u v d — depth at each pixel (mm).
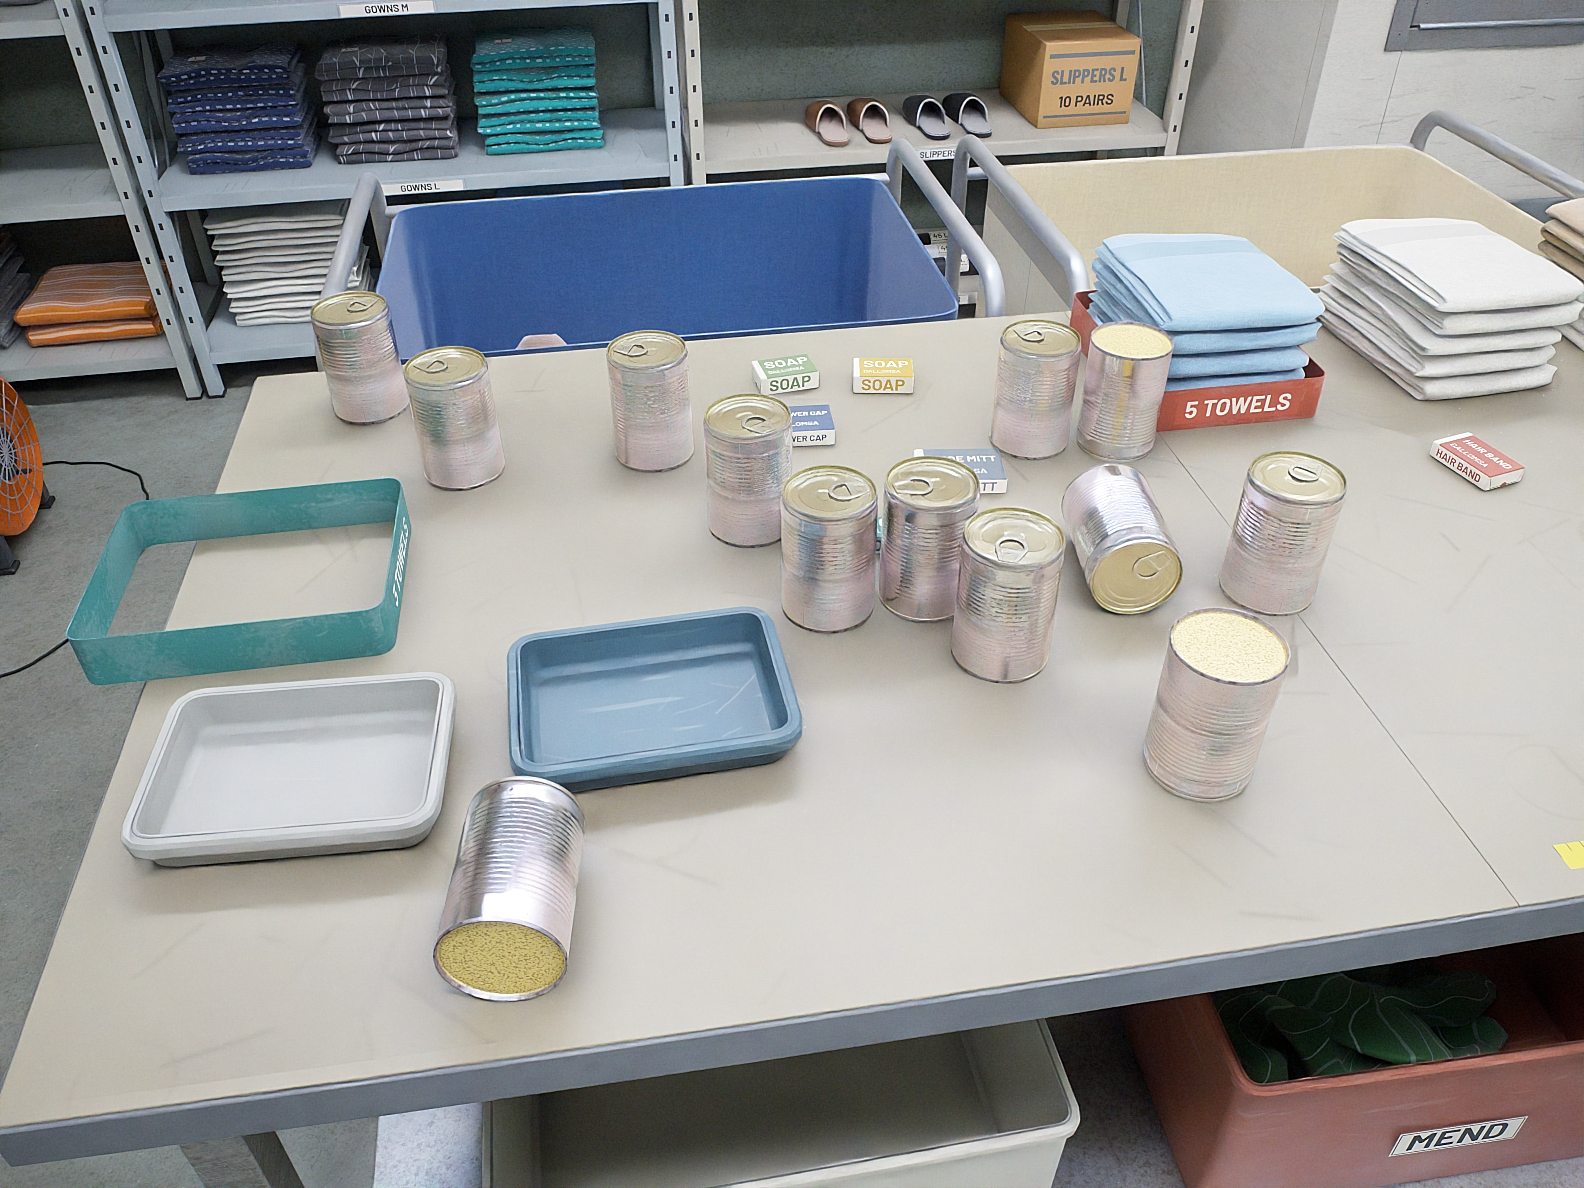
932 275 1624
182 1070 683
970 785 849
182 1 2581
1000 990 724
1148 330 1151
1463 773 853
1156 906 767
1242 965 748
